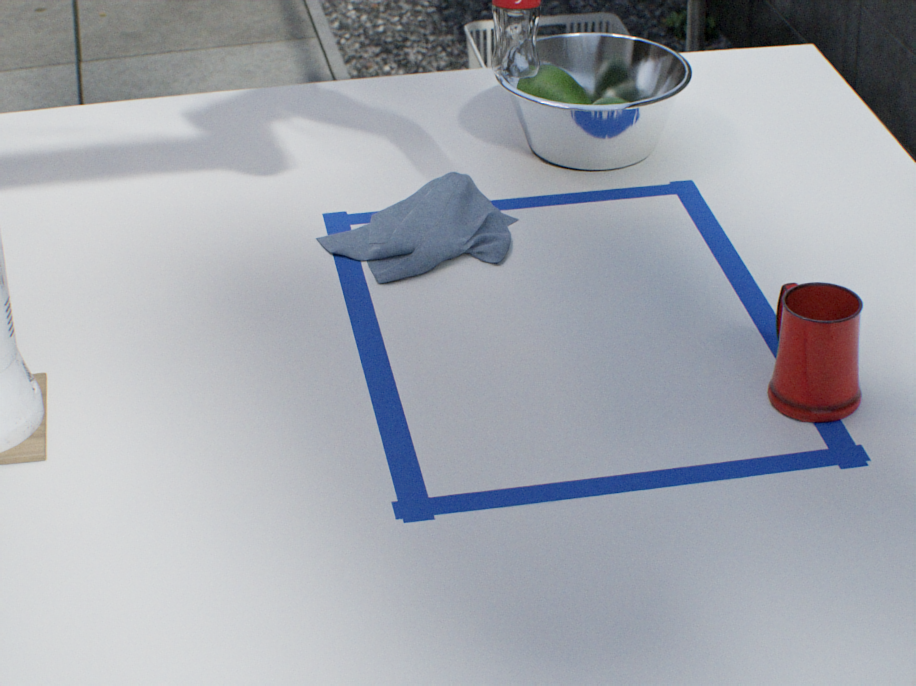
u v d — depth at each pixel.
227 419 1.933
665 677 1.587
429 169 2.408
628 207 2.311
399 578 1.709
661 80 2.462
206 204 2.339
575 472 1.844
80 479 1.847
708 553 1.730
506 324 2.082
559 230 2.264
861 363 2.000
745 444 1.878
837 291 1.916
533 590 1.691
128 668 1.607
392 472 1.850
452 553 1.739
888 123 3.956
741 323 2.075
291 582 1.707
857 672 1.583
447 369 2.007
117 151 2.475
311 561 1.733
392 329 2.078
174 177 2.405
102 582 1.709
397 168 2.412
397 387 1.979
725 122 2.514
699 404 1.941
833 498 1.797
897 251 2.207
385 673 1.599
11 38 5.029
